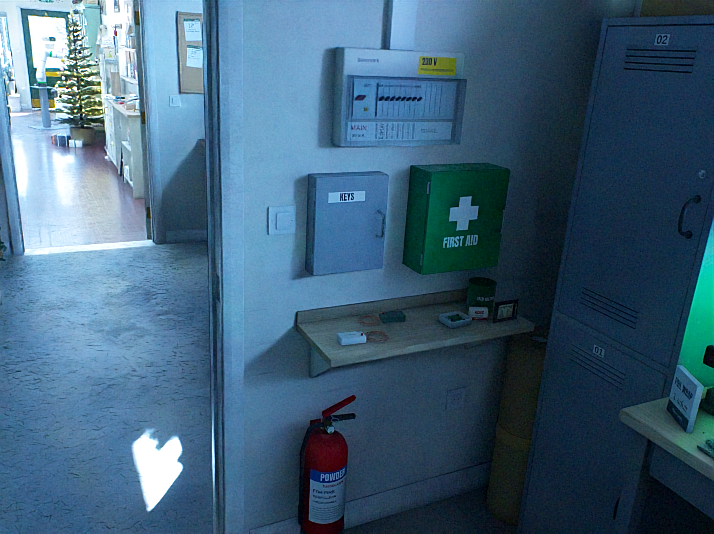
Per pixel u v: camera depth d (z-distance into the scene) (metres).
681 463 1.449
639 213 1.724
